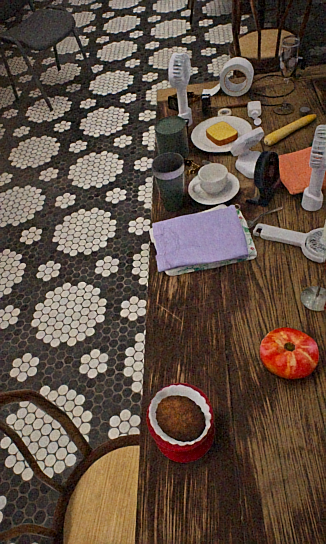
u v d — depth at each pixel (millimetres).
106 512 1027
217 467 767
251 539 693
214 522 715
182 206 1204
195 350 919
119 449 1111
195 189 1186
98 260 2175
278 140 1310
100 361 1802
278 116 1410
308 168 1199
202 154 1351
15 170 2802
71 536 1006
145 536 719
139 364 1763
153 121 2907
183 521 723
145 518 735
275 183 1153
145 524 730
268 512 712
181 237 1103
